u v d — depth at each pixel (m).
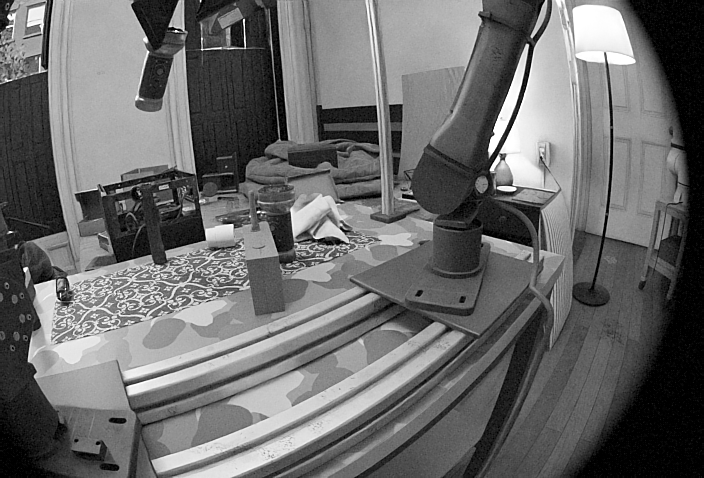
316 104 2.841
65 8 1.531
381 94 0.711
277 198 0.559
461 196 0.349
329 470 0.202
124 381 0.252
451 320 0.308
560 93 1.347
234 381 0.293
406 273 0.420
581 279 1.581
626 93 1.619
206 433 0.242
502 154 1.586
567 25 1.192
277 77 2.760
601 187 2.014
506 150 1.502
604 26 0.924
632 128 1.646
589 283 1.482
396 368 0.272
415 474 0.562
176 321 0.429
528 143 1.585
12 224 1.741
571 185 1.417
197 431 0.244
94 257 1.131
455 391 0.285
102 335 0.385
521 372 0.528
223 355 0.309
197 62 2.453
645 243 1.675
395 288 0.387
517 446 0.721
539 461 0.621
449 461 0.575
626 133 1.708
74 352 0.339
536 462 0.623
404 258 0.464
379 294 0.386
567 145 1.391
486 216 1.527
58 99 1.688
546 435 0.711
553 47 1.293
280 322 0.351
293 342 0.324
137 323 0.421
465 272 0.367
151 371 0.270
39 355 0.317
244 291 0.509
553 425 0.738
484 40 0.288
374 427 0.234
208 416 0.264
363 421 0.223
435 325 0.315
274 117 2.922
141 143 2.129
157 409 0.249
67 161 1.799
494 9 0.265
